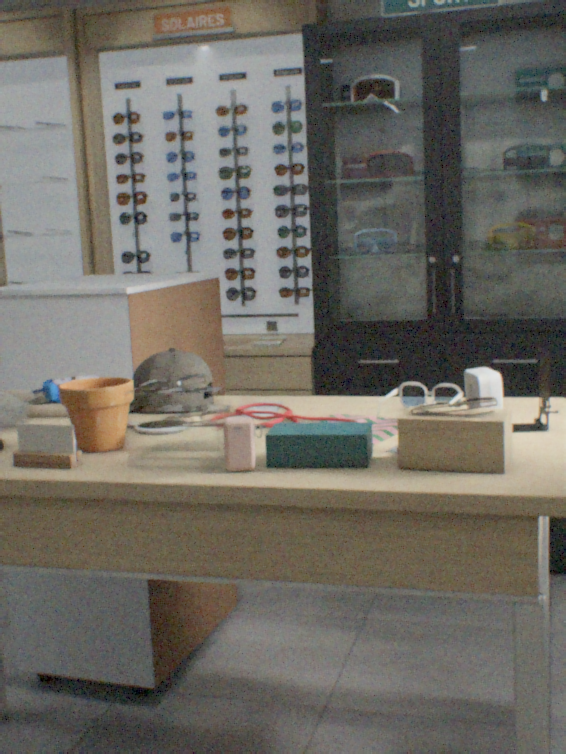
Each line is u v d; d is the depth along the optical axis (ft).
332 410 7.165
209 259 13.370
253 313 13.327
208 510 5.500
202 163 13.178
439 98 10.965
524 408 6.936
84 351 8.512
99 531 5.707
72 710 8.905
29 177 13.887
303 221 12.937
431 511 5.022
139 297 8.462
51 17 12.870
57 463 5.806
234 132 12.841
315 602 11.122
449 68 10.885
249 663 9.678
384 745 8.090
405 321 11.471
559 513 4.842
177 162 13.269
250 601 11.235
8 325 8.733
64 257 13.943
